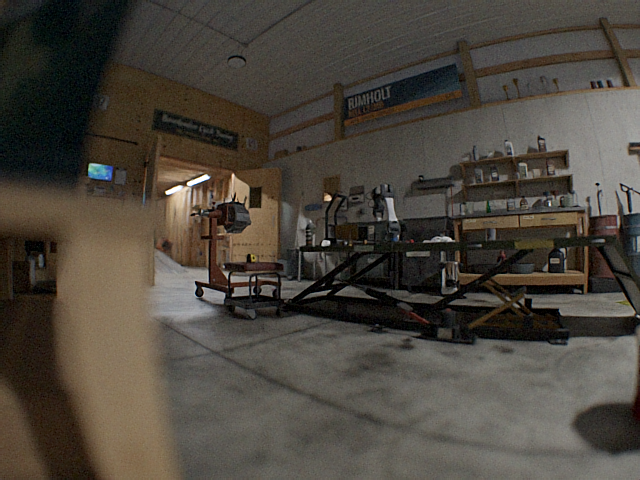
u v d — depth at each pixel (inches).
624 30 77.04
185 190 328.65
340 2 122.77
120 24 10.45
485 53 139.52
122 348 9.43
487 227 114.69
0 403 7.73
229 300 85.23
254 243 219.73
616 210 90.95
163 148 182.66
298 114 237.60
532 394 28.52
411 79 164.56
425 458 21.00
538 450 17.61
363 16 131.95
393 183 170.88
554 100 110.49
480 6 111.54
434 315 81.95
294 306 92.20
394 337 62.27
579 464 13.05
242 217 111.12
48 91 9.05
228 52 162.20
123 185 160.22
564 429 19.10
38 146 9.52
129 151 163.64
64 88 9.58
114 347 9.18
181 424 26.00
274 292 119.10
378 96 179.72
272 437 25.63
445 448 22.02
